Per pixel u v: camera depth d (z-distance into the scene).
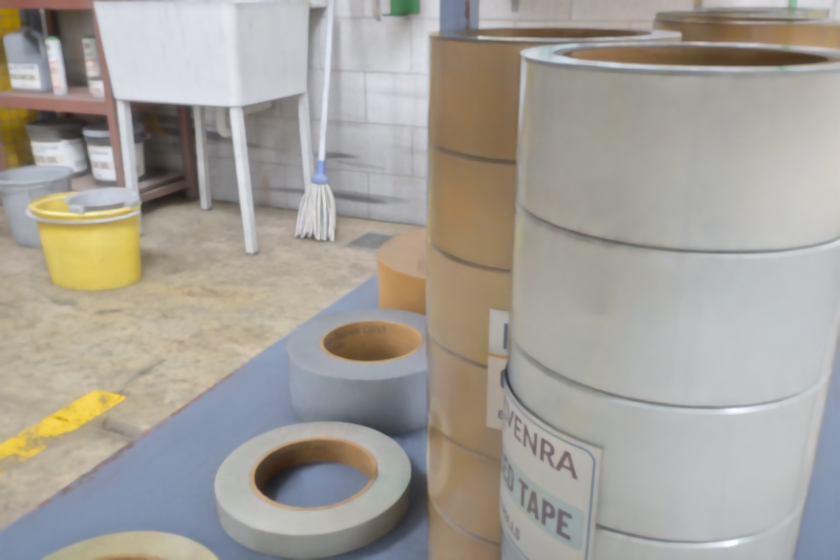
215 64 2.678
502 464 0.300
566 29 0.393
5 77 3.706
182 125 3.535
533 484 0.271
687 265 0.216
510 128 0.321
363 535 0.460
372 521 0.462
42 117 3.827
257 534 0.454
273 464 0.530
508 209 0.332
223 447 0.565
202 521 0.487
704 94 0.201
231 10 2.590
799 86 0.199
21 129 3.747
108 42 2.833
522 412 0.270
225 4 2.578
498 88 0.318
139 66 2.816
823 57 0.242
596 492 0.250
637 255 0.220
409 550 0.461
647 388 0.232
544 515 0.269
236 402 0.626
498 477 0.378
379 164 3.237
